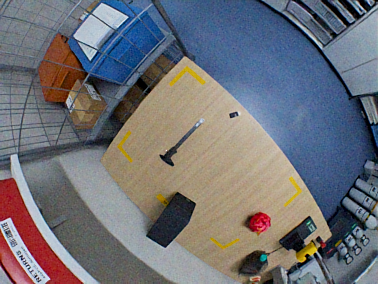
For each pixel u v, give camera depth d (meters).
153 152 0.648
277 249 0.574
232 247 0.628
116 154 0.692
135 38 0.420
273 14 1.103
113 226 0.511
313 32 0.878
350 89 0.891
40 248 0.108
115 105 0.644
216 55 1.337
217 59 1.341
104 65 0.427
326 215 1.226
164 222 0.510
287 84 1.222
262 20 1.157
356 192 0.950
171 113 0.612
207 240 0.649
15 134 0.313
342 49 0.640
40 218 0.144
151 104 0.625
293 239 0.509
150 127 0.637
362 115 0.960
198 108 0.588
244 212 0.596
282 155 0.539
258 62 1.258
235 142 0.574
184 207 0.557
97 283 0.137
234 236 0.619
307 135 1.233
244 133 0.563
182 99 0.596
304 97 1.194
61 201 0.390
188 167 0.623
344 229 0.793
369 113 0.755
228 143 0.580
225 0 1.197
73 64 0.519
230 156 0.584
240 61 1.297
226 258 0.643
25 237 0.092
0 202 0.074
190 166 0.621
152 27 0.436
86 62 0.415
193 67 0.571
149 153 0.652
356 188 1.060
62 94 0.594
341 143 1.119
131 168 0.682
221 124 0.577
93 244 0.373
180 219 0.495
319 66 1.083
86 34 0.403
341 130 1.104
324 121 1.161
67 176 0.492
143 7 1.406
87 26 0.399
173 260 0.574
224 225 0.622
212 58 1.349
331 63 0.992
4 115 0.262
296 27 1.053
